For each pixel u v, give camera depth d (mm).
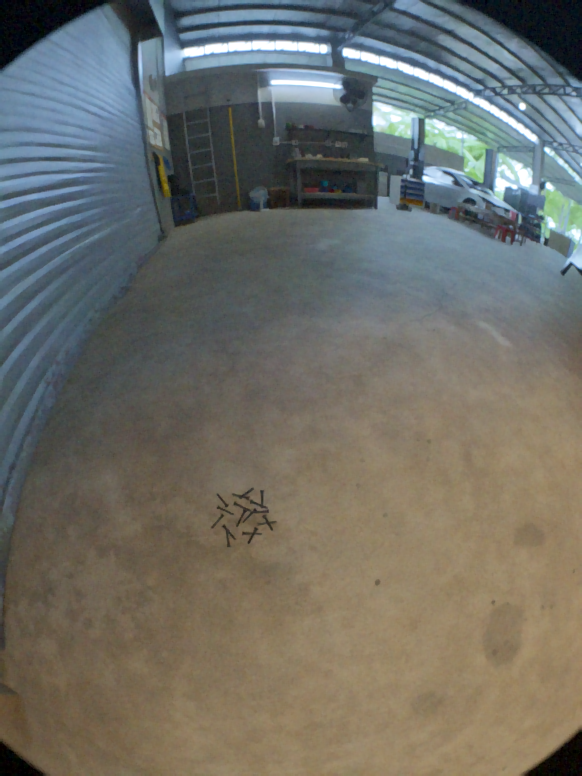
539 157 4145
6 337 450
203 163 3010
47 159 435
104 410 621
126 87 791
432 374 647
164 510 436
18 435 485
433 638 256
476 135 5780
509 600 260
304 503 441
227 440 541
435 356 700
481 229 3685
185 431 562
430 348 727
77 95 373
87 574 336
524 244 3661
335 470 481
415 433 523
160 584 342
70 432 573
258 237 1839
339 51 2486
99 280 1034
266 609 321
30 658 175
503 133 4497
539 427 494
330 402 597
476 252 1814
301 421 565
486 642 223
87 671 205
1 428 419
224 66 1665
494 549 332
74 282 811
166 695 208
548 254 3708
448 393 597
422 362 682
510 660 181
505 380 620
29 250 507
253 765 126
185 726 172
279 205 3822
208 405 611
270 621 308
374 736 155
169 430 565
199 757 129
